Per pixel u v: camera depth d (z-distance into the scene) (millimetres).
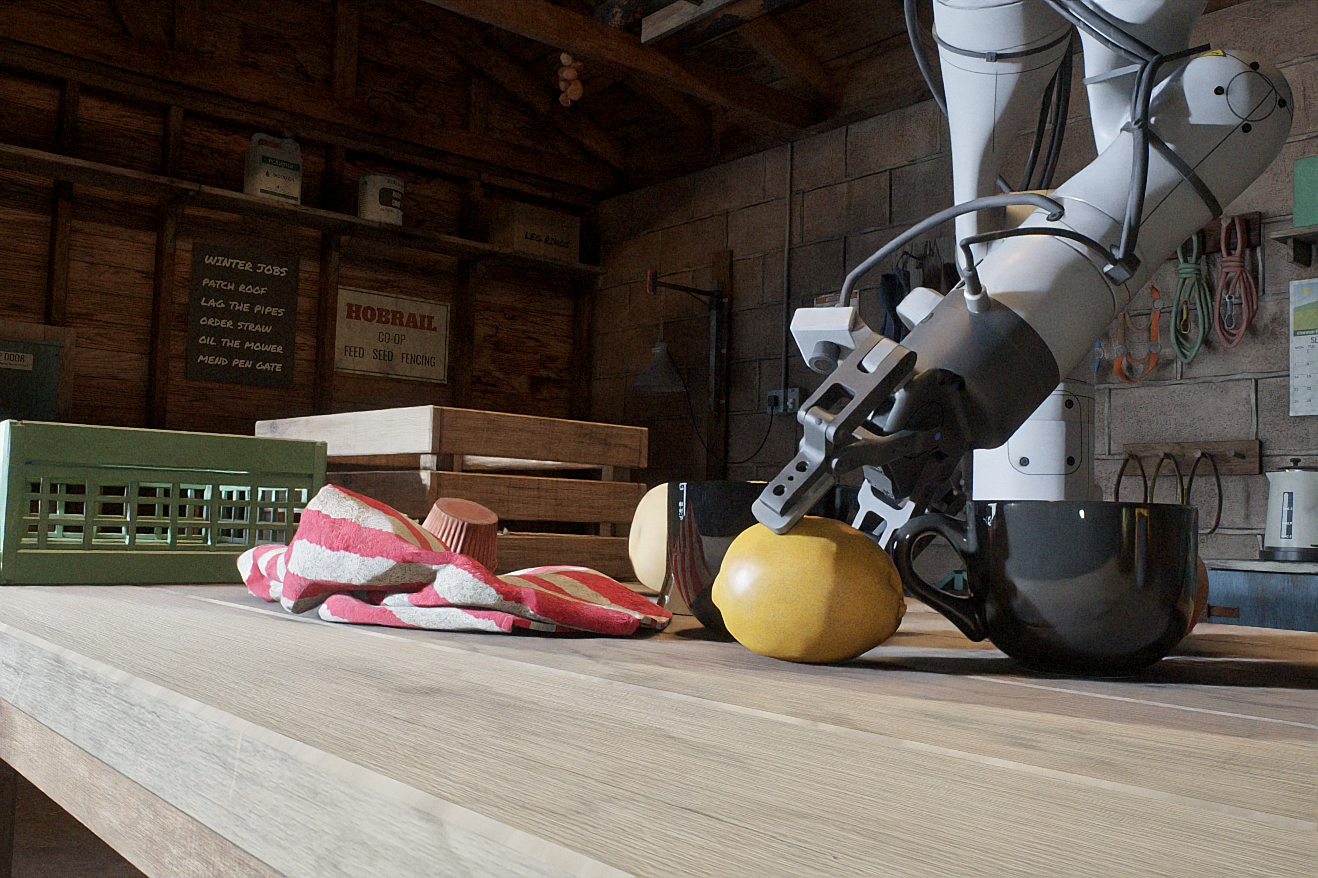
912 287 3888
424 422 1099
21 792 3376
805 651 549
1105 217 596
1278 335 3006
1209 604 2698
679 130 5067
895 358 548
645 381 4311
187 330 4193
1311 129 2979
